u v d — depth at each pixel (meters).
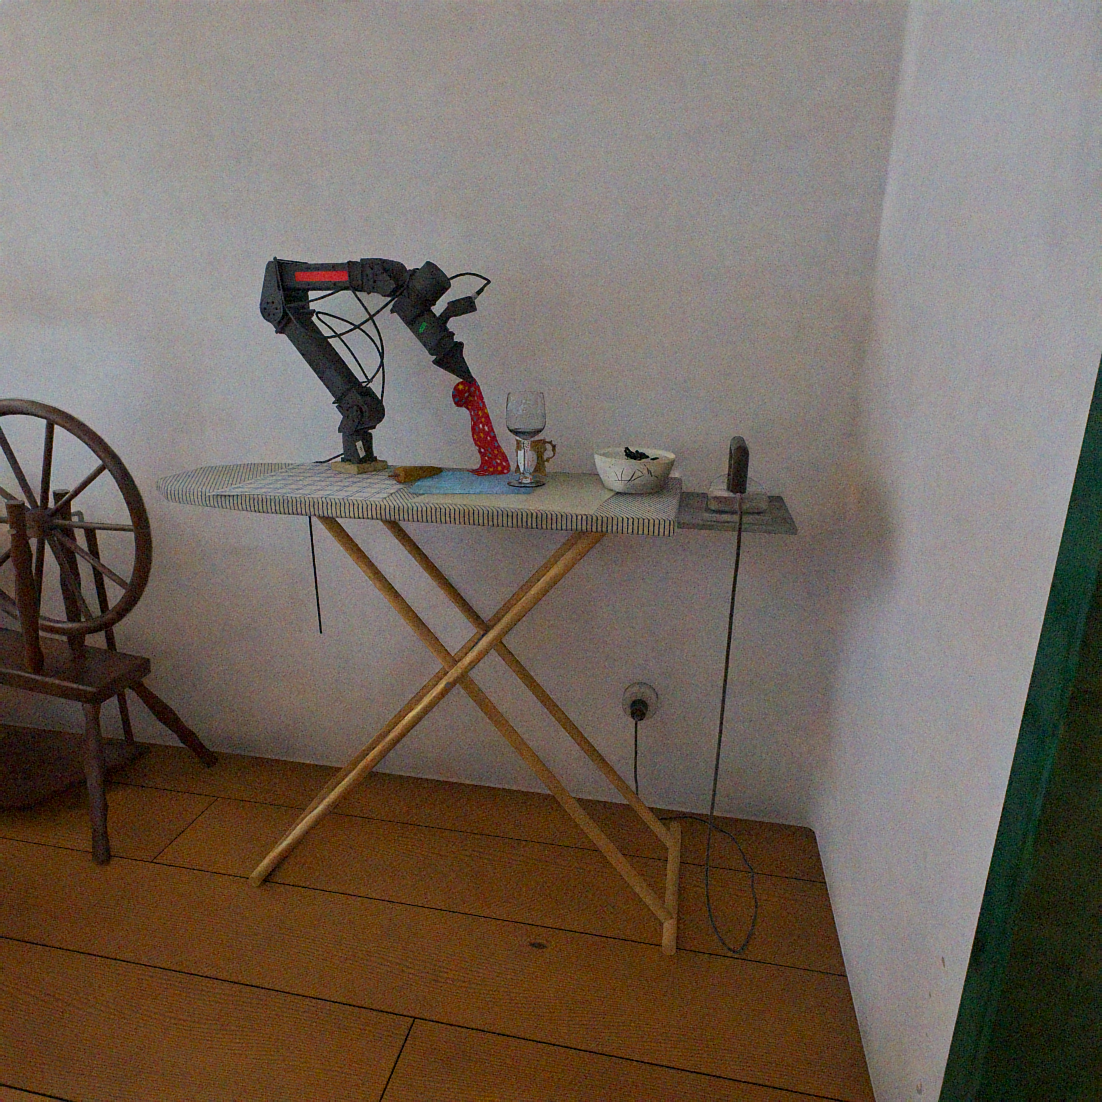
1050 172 0.713
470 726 1.807
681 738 1.700
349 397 1.433
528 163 1.409
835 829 1.474
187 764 1.933
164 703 1.798
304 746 1.930
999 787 0.742
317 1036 1.188
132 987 1.275
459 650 1.603
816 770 1.651
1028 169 0.764
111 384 1.732
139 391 1.722
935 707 0.941
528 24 1.341
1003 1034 0.698
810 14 1.251
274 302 1.409
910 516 1.100
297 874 1.542
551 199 1.419
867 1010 1.166
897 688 1.112
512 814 1.739
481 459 1.477
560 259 1.448
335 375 1.426
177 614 1.888
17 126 1.594
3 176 1.634
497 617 1.548
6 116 1.593
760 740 1.661
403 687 1.814
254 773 1.895
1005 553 0.762
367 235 1.510
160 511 1.807
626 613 1.637
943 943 0.865
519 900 1.475
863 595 1.361
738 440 1.208
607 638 1.664
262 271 1.578
